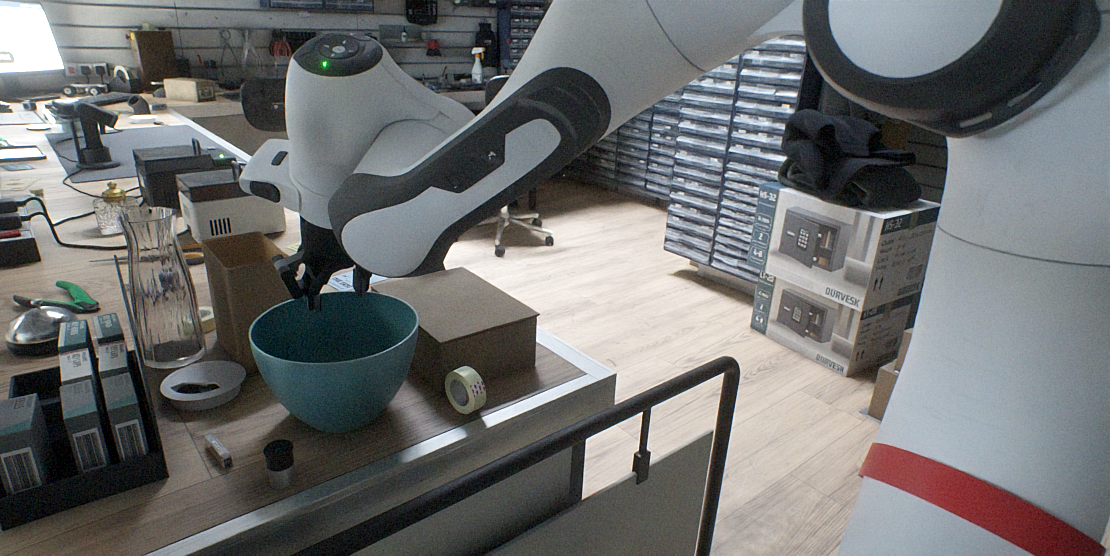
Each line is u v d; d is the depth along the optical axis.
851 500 1.882
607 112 0.428
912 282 2.533
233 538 0.604
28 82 3.156
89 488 0.631
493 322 0.852
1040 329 0.335
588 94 0.415
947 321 0.372
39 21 3.020
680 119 3.175
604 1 0.406
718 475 1.101
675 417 2.237
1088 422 0.341
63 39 3.183
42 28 3.033
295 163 0.598
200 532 0.606
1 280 1.114
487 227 4.123
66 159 1.924
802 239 2.548
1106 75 0.305
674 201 3.310
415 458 0.714
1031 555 0.339
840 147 2.396
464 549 0.816
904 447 0.386
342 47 0.535
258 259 0.954
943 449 0.367
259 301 0.844
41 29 3.027
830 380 2.508
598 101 0.420
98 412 0.649
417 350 0.857
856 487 1.936
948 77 0.289
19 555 0.579
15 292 1.072
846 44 0.303
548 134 0.431
